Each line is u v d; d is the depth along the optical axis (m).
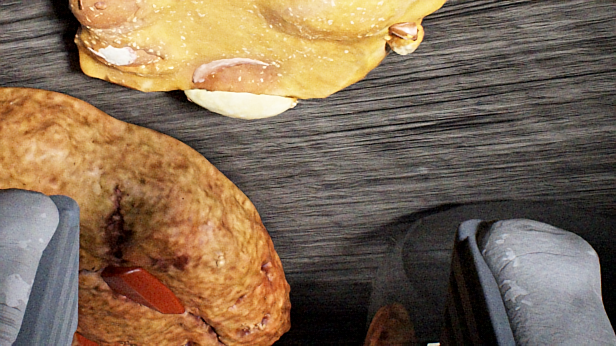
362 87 0.246
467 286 0.144
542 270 0.141
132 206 0.262
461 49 0.232
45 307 0.135
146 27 0.234
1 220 0.144
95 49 0.241
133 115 0.269
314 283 0.303
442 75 0.238
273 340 0.294
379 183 0.268
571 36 0.223
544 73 0.232
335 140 0.260
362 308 0.307
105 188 0.262
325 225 0.284
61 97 0.267
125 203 0.262
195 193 0.267
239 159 0.272
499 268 0.142
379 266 0.274
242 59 0.236
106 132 0.268
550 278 0.141
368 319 0.267
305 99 0.253
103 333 0.287
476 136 0.249
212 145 0.271
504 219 0.150
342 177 0.269
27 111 0.264
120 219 0.264
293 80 0.237
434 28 0.230
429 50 0.234
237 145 0.269
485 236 0.147
